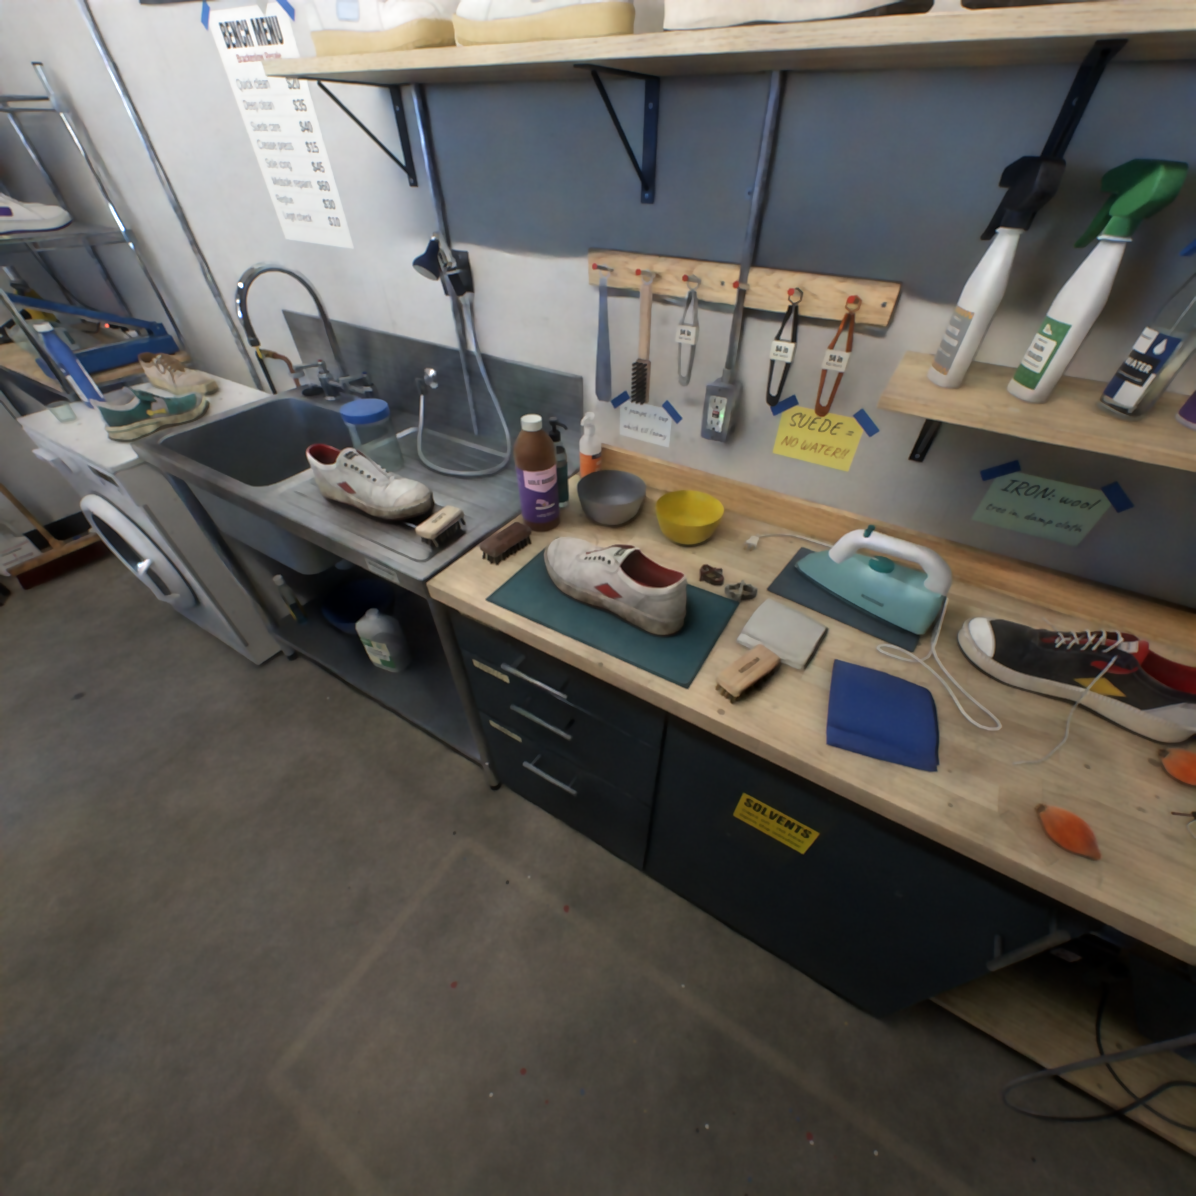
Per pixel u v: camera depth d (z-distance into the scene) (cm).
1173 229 60.2
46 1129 103.8
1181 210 59.1
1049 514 83.7
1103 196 61.5
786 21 55.1
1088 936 104.3
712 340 95.1
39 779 159.6
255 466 159.2
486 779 161.5
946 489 89.6
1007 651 75.8
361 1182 99.1
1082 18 42.3
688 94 75.8
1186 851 59.9
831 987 114.5
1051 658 73.2
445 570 96.7
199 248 158.7
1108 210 55.0
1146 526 78.2
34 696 182.8
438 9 75.0
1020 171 55.5
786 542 104.9
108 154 154.4
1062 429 58.9
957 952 80.4
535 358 118.1
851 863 81.0
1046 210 64.5
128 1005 118.7
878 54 53.6
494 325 118.5
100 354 176.3
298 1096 107.9
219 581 169.4
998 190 65.6
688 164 80.9
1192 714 66.2
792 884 95.2
